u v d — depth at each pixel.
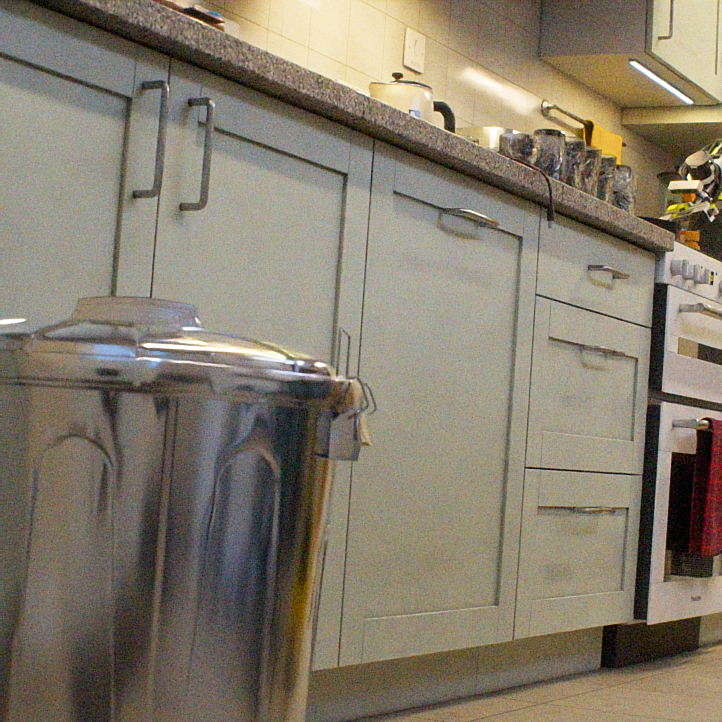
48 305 1.826
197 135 2.059
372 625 2.463
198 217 2.066
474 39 3.986
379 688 2.622
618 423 3.323
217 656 1.361
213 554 1.357
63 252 1.845
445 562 2.679
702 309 3.465
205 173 2.005
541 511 3.005
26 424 1.335
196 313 1.518
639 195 4.975
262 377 1.354
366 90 3.545
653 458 3.449
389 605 2.521
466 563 2.745
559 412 3.062
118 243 1.923
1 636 1.338
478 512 2.779
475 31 3.990
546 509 3.024
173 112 2.002
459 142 2.576
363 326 2.415
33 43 1.777
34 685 1.330
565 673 3.280
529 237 2.908
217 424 1.352
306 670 1.473
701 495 3.575
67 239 1.850
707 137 4.907
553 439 3.024
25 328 1.365
